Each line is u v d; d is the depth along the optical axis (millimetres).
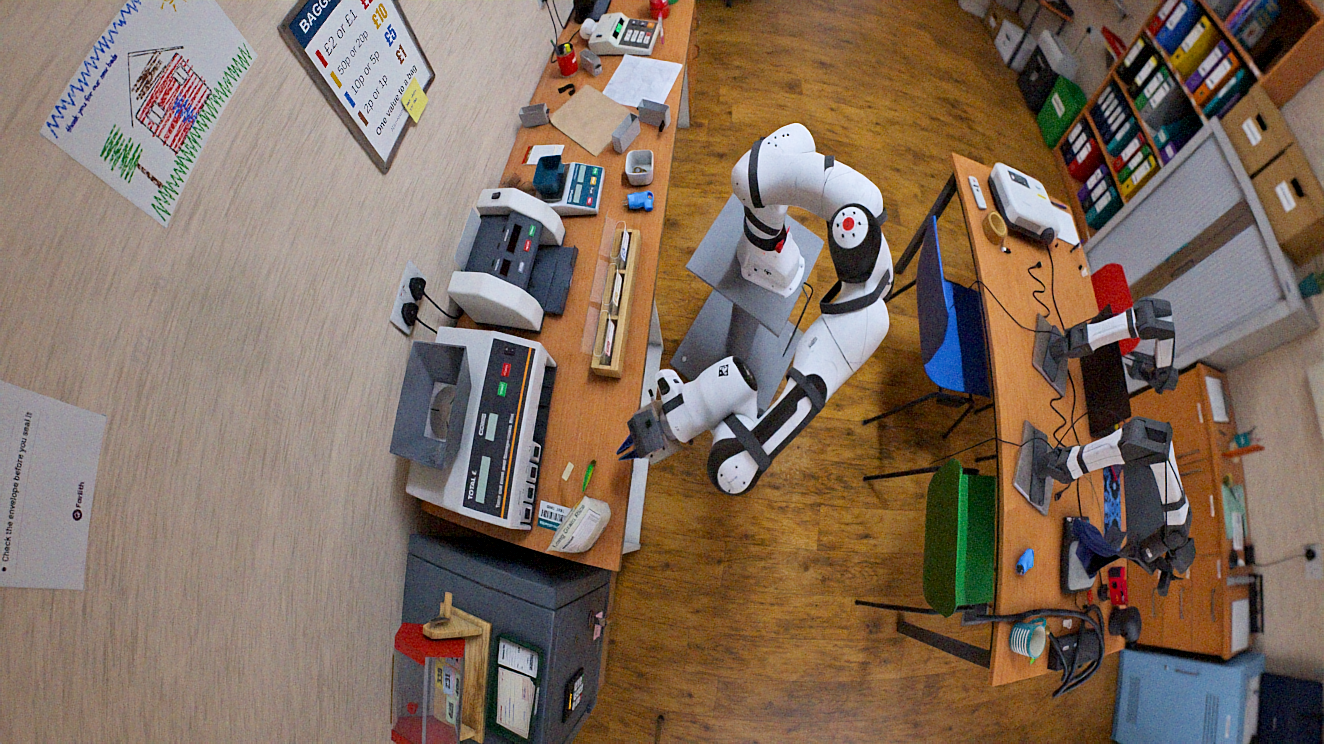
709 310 1864
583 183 1135
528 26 1225
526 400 865
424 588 845
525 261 977
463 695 754
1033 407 891
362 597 728
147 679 184
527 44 1251
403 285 851
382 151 698
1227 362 650
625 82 1303
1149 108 953
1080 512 768
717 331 1833
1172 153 857
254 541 437
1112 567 681
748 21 2503
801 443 1675
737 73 2322
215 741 270
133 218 194
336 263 630
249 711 356
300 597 536
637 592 1583
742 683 1435
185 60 212
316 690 535
